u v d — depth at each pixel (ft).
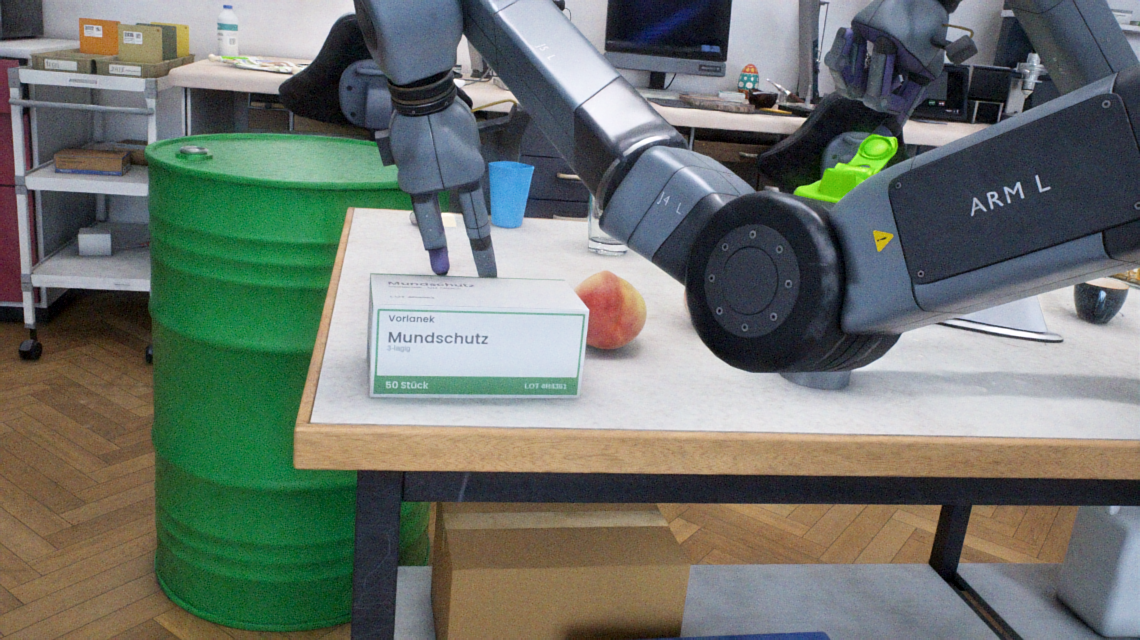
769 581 5.891
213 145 6.382
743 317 1.763
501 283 2.953
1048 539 8.184
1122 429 3.010
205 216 5.385
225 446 5.732
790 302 1.690
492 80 11.907
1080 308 4.277
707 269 1.832
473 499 2.818
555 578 4.529
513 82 2.509
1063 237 1.390
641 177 2.035
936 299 1.551
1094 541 5.680
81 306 11.660
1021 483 3.110
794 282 1.686
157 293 5.820
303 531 5.901
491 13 2.460
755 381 3.123
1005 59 13.040
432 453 2.547
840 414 2.911
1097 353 3.802
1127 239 1.341
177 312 5.662
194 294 5.549
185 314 5.622
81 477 7.682
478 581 4.454
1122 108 1.338
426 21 2.553
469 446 2.558
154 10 12.024
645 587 4.641
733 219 1.797
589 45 2.357
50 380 9.456
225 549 5.925
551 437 2.589
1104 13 3.093
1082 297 4.248
